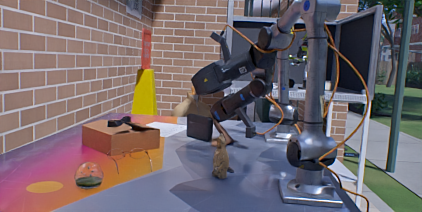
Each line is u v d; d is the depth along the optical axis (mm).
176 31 4281
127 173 1044
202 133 1504
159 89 4373
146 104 2402
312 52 895
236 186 982
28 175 984
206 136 1489
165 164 1152
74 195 863
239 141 1539
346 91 3117
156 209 807
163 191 918
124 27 3198
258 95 1339
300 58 3207
